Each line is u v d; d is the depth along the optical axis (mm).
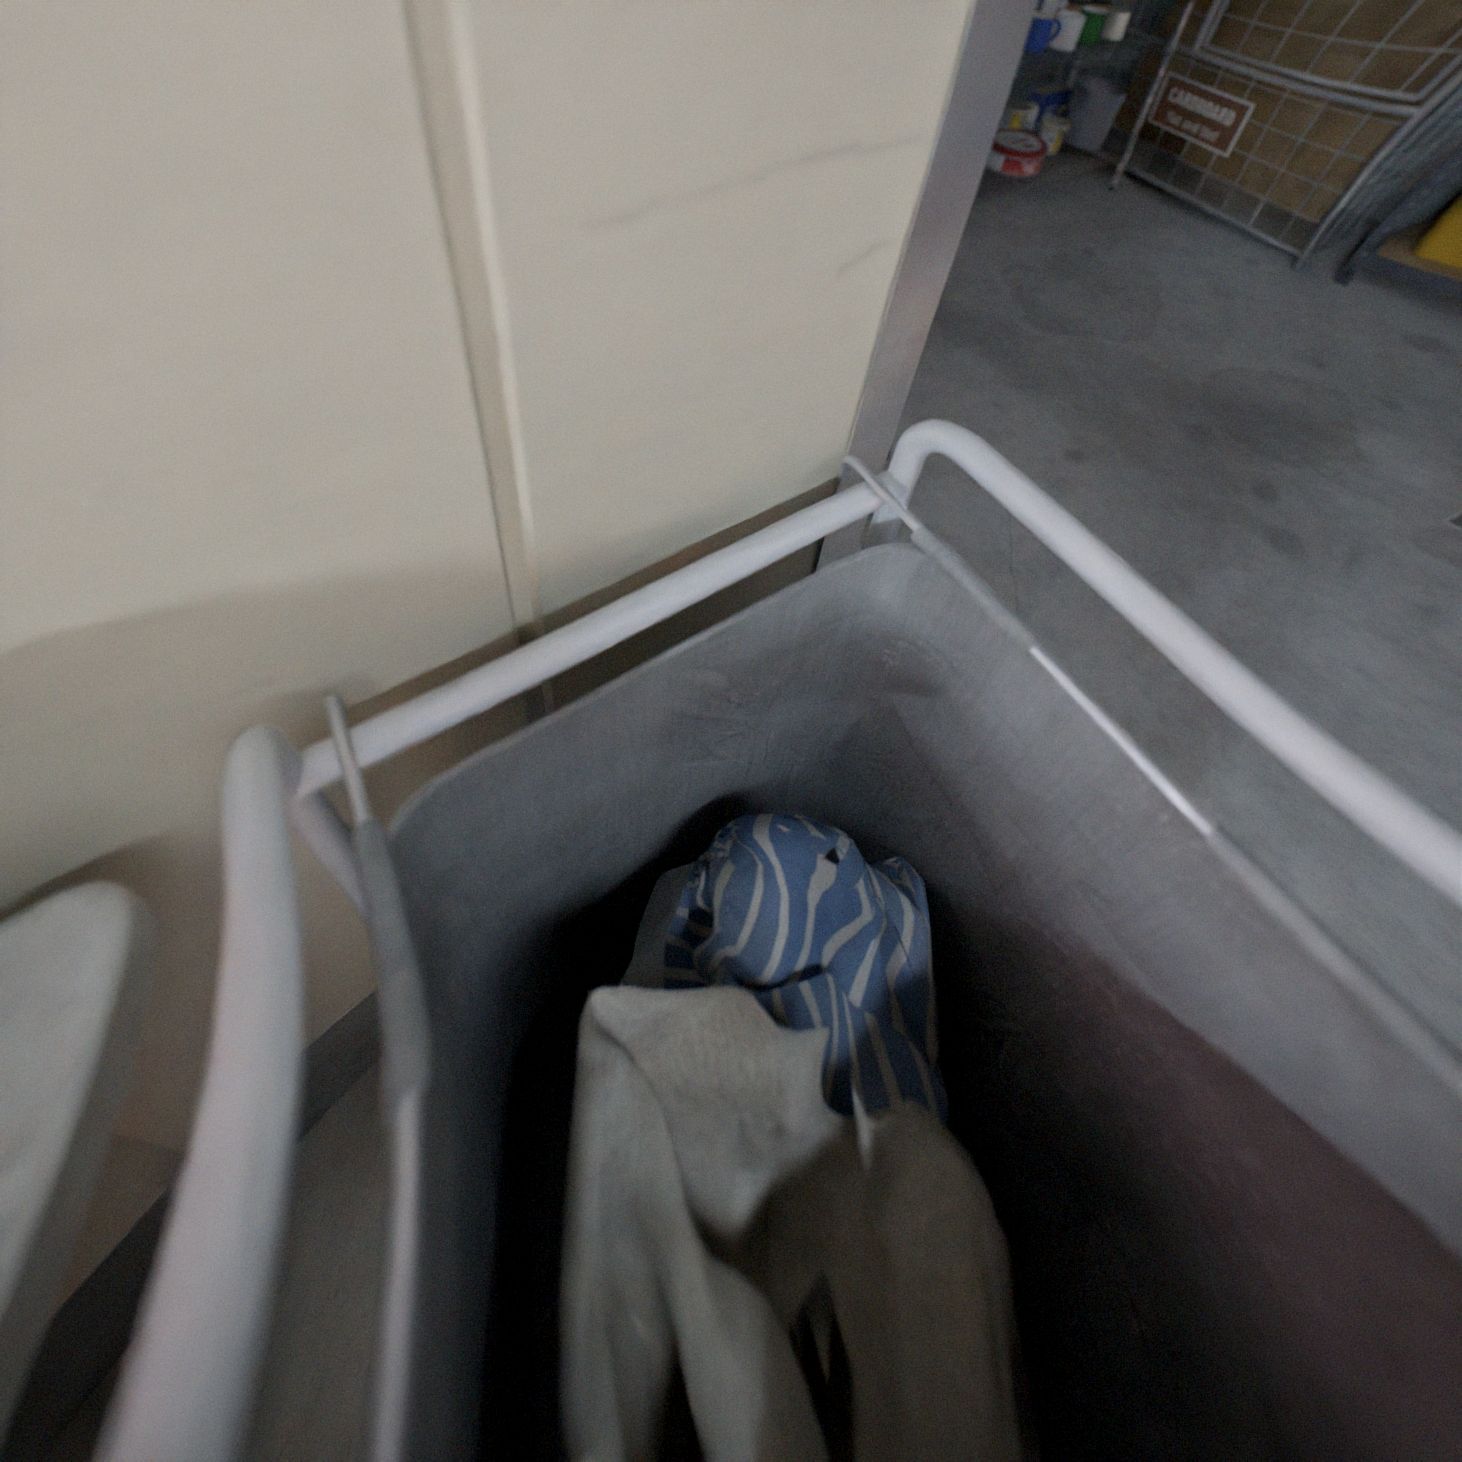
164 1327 232
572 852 558
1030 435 1719
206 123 247
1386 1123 366
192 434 309
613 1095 429
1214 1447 500
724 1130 446
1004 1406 423
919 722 577
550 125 312
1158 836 402
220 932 547
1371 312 2192
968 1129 683
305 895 583
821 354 517
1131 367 1929
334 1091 848
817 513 515
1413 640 1377
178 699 391
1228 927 386
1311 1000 368
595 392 420
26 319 252
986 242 2370
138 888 467
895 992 535
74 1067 355
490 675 418
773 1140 440
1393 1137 366
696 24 320
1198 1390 509
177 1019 579
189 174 253
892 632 552
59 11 213
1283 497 1613
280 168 268
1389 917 1078
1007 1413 423
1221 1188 456
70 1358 753
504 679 418
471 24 273
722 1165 446
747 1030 443
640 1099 430
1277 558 1487
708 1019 445
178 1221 241
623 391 432
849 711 637
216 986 586
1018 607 1376
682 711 506
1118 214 2564
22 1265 337
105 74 225
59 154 231
